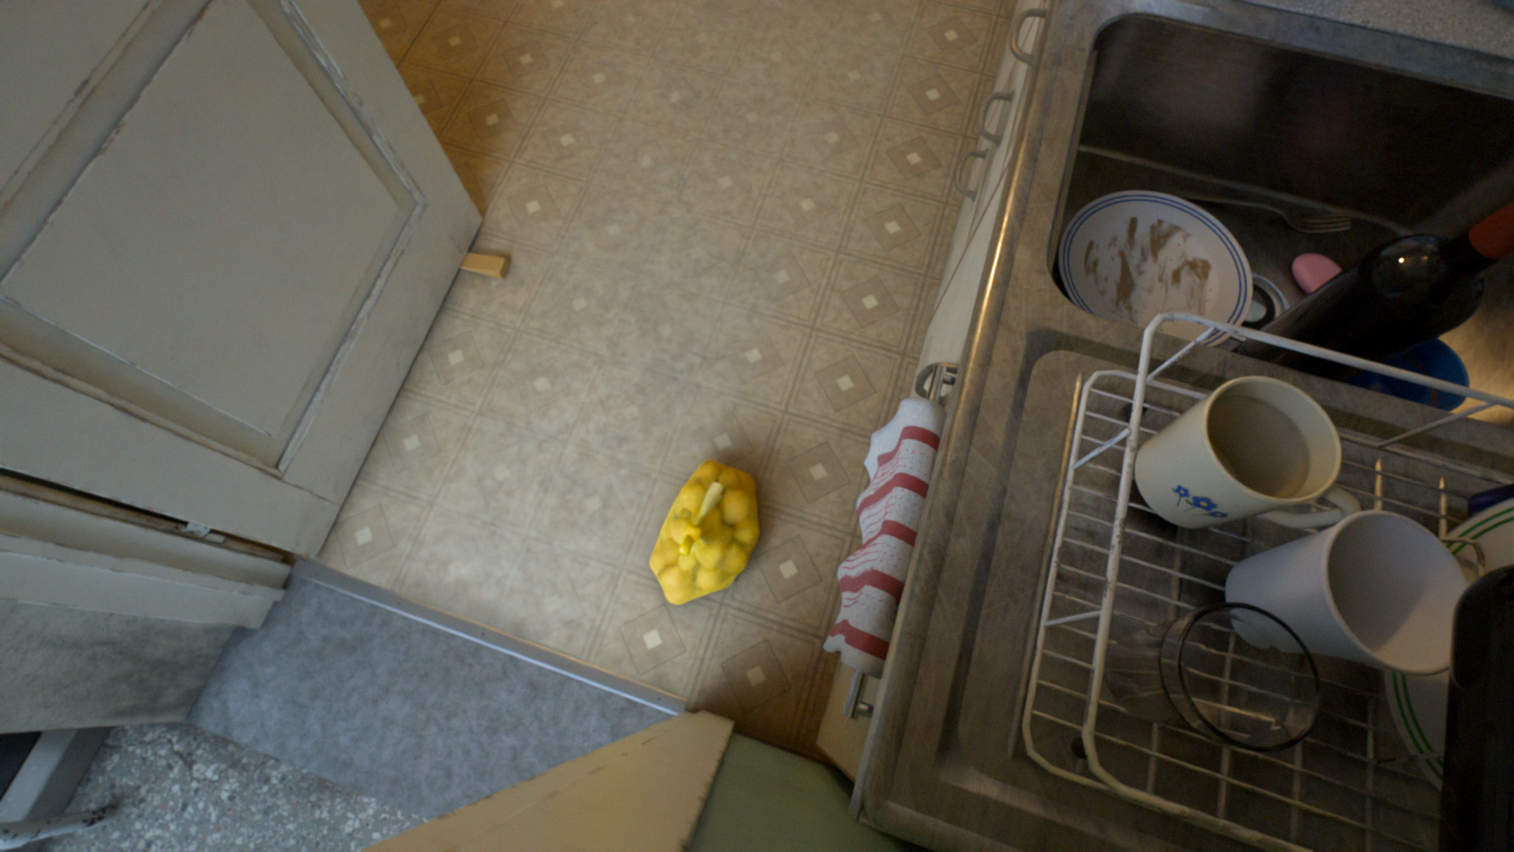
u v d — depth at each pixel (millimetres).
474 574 1357
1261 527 524
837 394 1473
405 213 1372
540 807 271
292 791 1233
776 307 1546
